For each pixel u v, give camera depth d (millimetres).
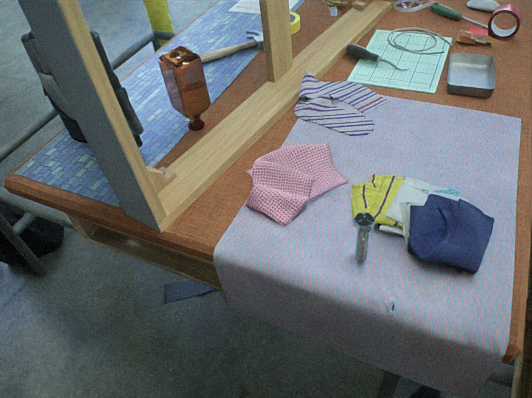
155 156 951
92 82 558
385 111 982
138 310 1695
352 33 1218
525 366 811
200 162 884
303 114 996
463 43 1168
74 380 1515
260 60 1214
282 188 822
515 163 822
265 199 780
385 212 750
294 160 847
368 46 1200
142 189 707
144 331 1628
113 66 1929
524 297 634
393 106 993
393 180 814
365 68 1119
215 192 852
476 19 1265
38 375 1539
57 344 1623
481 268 668
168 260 1085
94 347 1601
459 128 913
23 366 1568
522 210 741
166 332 1616
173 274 1800
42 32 547
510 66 1067
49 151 1005
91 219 870
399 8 1337
